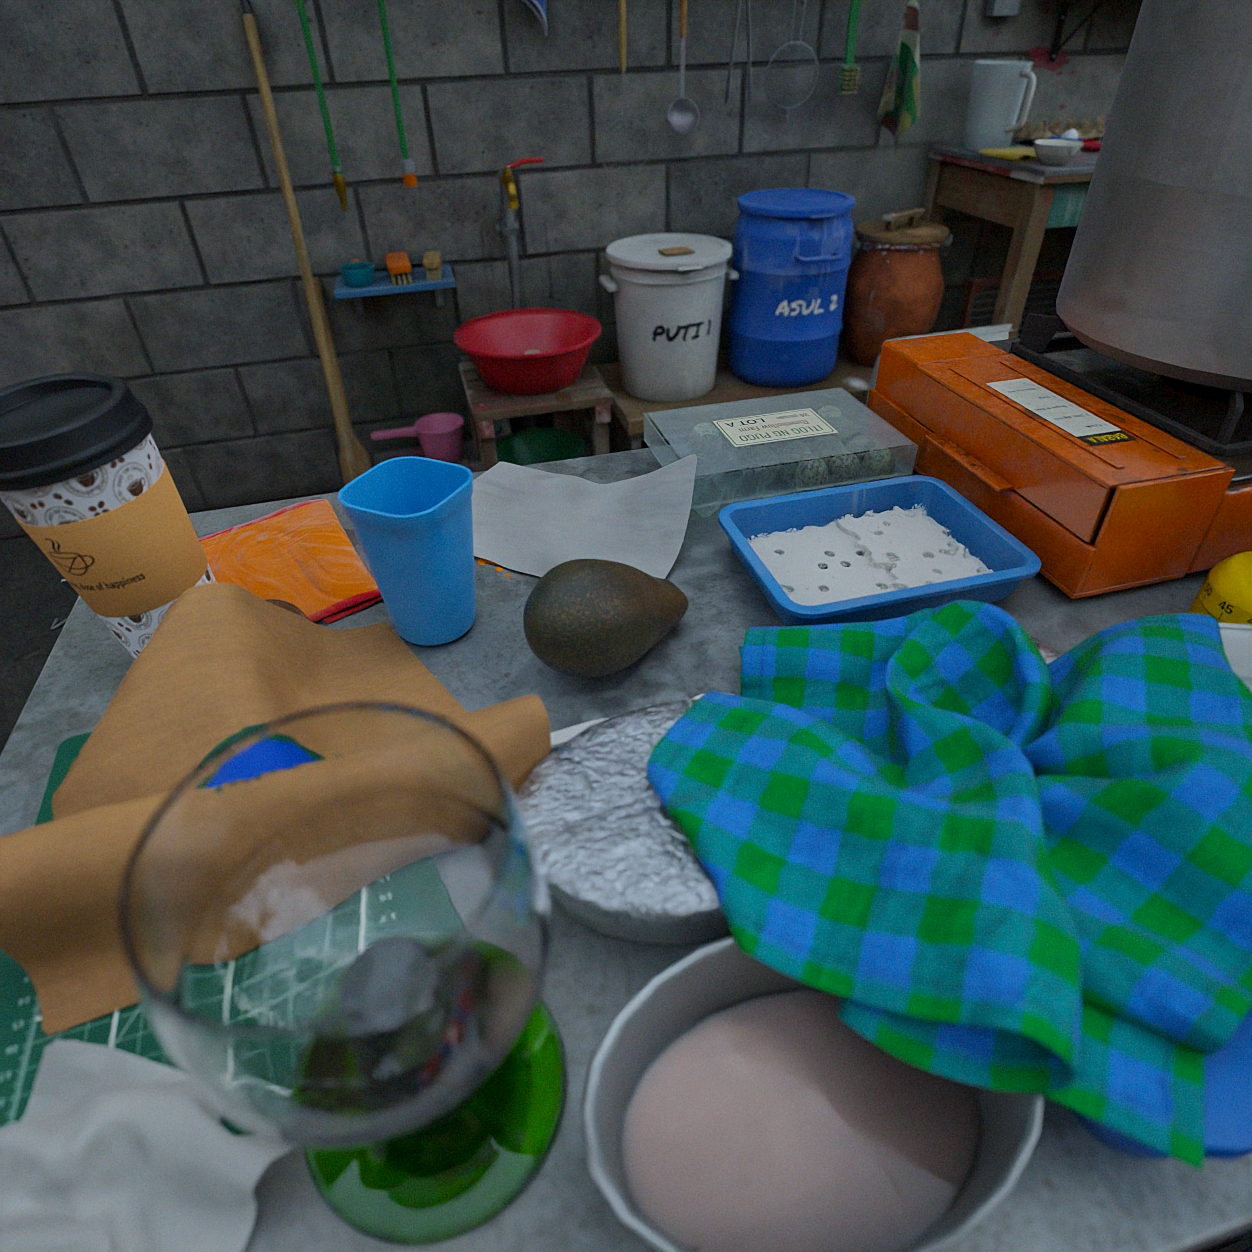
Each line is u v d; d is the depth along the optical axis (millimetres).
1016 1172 221
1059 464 480
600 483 647
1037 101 2194
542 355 1795
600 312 2245
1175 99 455
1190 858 280
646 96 1951
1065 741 328
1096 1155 260
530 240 2081
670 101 1970
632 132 1990
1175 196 469
